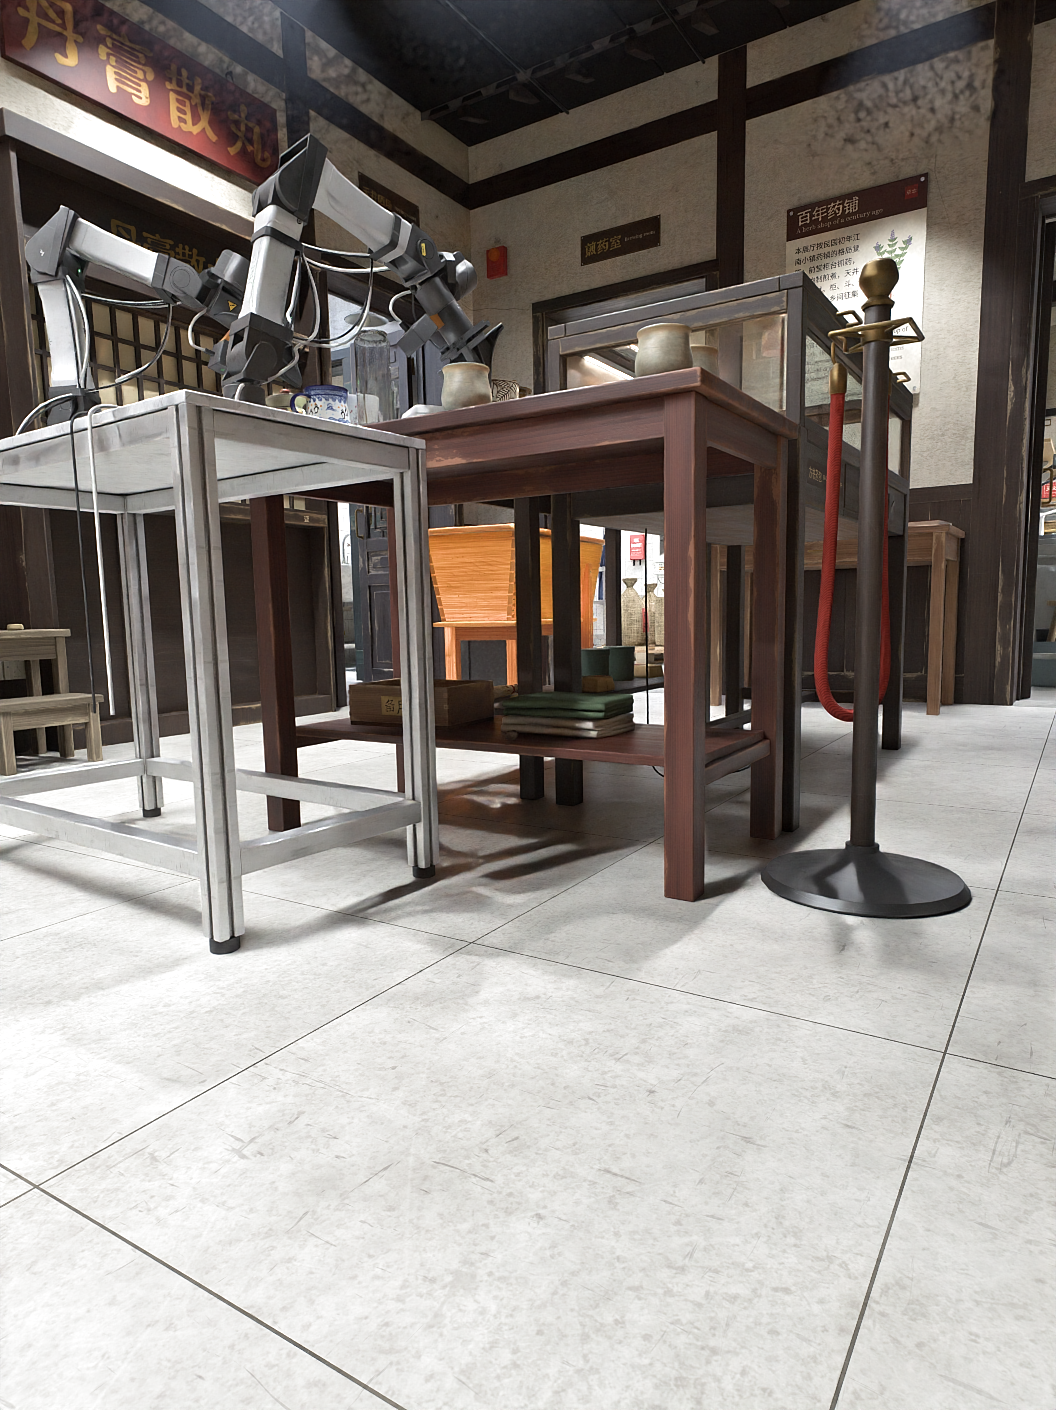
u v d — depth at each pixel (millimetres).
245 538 3749
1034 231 3608
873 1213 669
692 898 1370
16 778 1790
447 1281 609
